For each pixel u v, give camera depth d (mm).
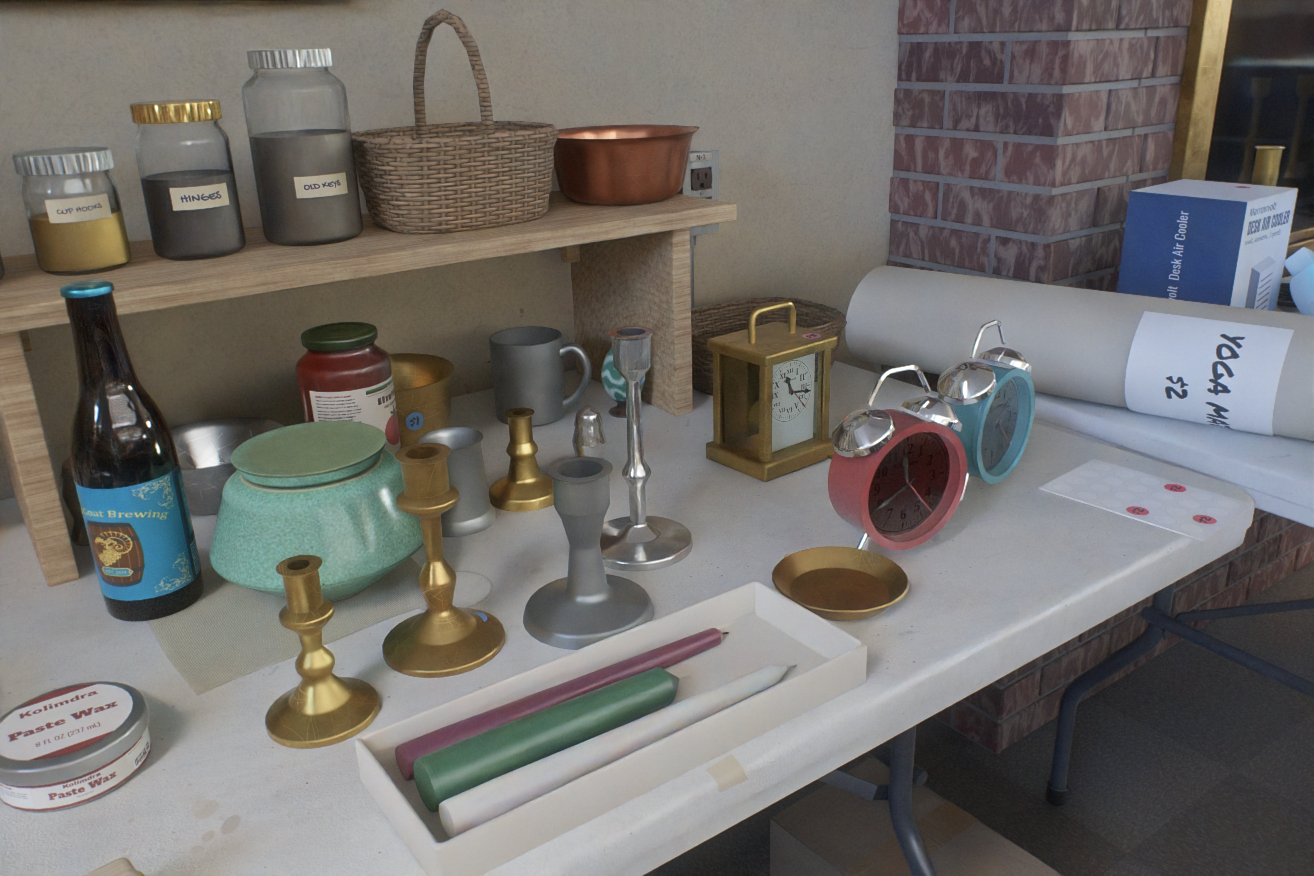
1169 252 1376
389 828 591
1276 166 1468
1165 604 1417
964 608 797
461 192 1019
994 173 1517
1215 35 1529
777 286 1595
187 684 730
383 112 1177
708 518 956
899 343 1277
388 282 1234
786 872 1363
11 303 799
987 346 1207
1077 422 1195
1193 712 1871
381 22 1149
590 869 577
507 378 1170
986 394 921
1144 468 1035
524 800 589
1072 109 1420
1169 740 1800
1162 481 1002
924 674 720
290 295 1172
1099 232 1542
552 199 1228
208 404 1152
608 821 592
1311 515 999
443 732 631
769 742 653
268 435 842
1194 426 1137
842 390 1282
